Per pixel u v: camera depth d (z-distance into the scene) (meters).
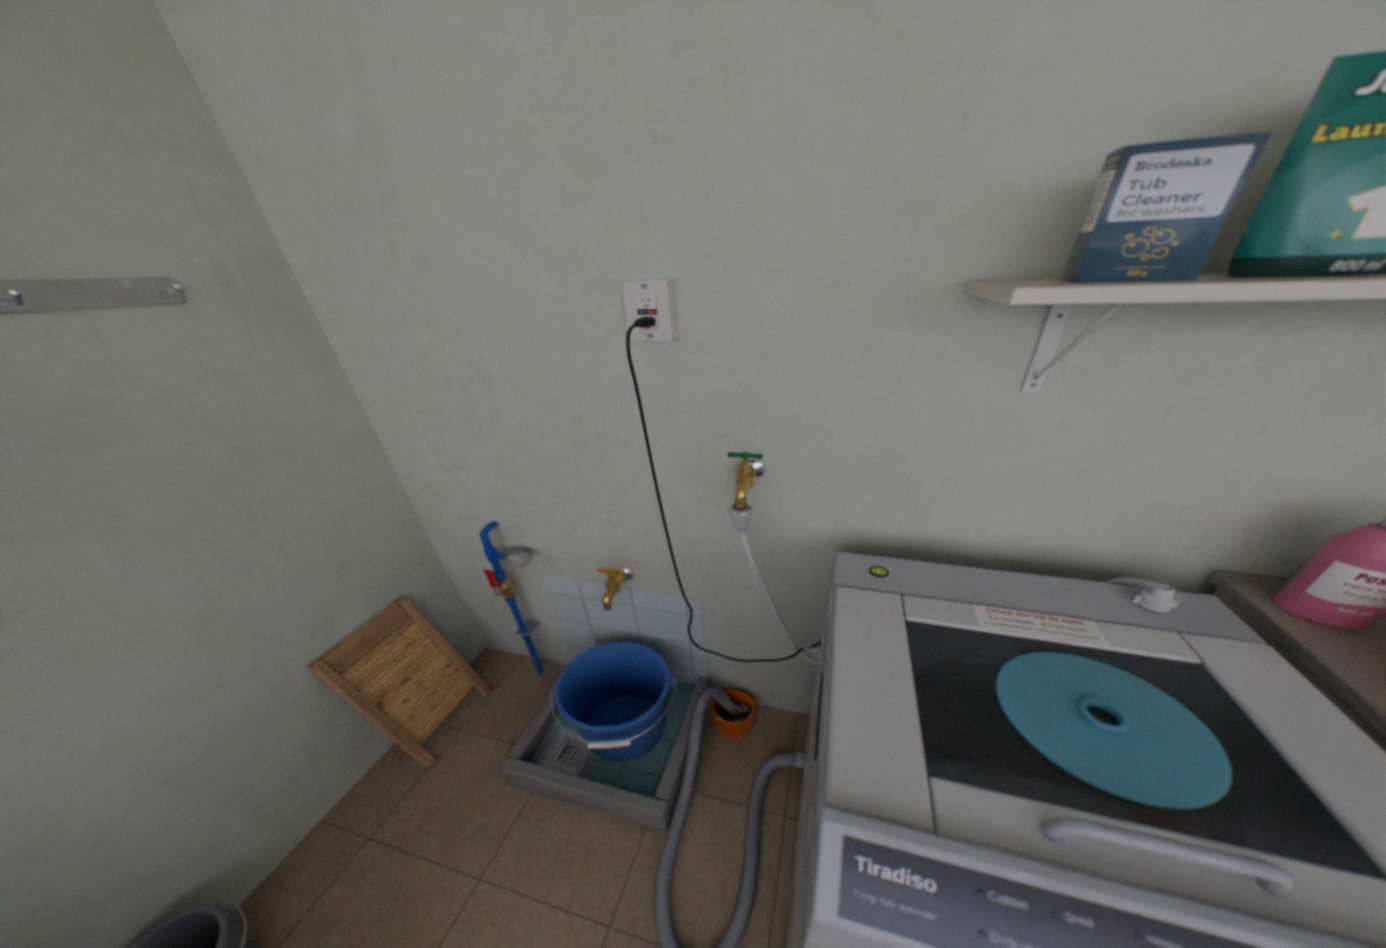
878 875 0.397
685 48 0.584
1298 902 0.368
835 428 0.820
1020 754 0.866
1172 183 0.437
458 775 1.220
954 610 0.688
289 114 0.761
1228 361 0.618
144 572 0.782
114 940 0.800
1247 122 0.497
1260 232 0.453
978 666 0.746
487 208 0.763
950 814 0.436
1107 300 0.444
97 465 0.718
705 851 1.040
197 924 0.865
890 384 0.752
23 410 0.646
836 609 0.701
